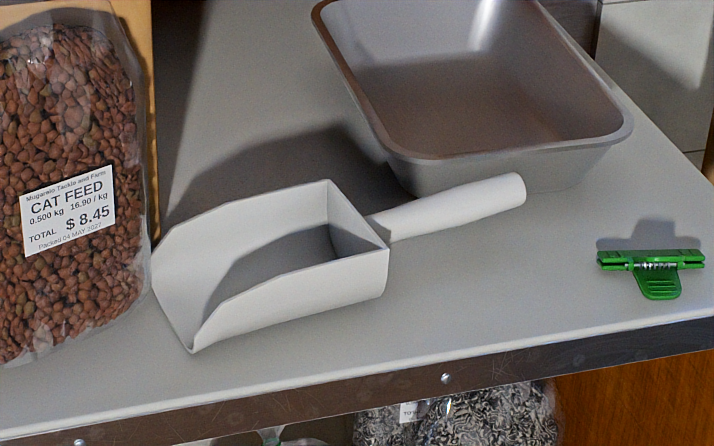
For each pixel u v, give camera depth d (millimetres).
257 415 885
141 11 895
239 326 890
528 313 947
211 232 950
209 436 883
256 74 1202
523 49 1200
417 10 1217
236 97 1168
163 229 1010
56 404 856
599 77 1102
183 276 949
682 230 1034
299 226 977
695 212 1054
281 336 917
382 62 1217
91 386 871
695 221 1045
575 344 936
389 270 980
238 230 959
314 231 983
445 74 1211
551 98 1148
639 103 1653
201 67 1208
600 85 1092
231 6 1306
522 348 924
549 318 943
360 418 1313
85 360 890
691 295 970
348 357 902
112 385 872
